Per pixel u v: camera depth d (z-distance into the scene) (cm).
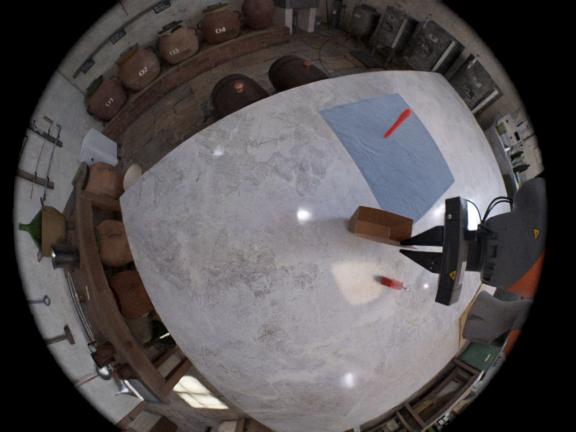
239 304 35.4
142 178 40.4
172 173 40.1
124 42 59.4
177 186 39.5
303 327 34.3
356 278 35.6
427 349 30.3
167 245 37.5
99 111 97.6
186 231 37.9
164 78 128.5
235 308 35.3
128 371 31.1
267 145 40.2
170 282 36.2
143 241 37.8
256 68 153.2
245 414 98.6
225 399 103.4
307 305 35.1
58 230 35.2
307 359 32.9
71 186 70.3
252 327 34.6
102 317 38.7
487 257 8.8
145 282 36.2
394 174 38.6
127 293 76.8
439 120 41.6
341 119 40.9
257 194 38.6
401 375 29.4
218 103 80.7
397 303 34.1
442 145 40.0
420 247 35.8
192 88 152.6
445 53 49.1
